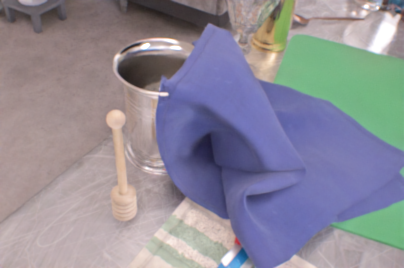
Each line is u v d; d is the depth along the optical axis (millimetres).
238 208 293
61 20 2364
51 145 1603
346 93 484
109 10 2518
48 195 335
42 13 2410
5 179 1455
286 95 444
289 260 306
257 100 314
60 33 2255
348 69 526
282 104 432
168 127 307
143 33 2344
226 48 327
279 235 296
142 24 2423
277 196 321
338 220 337
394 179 380
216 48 324
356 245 327
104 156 374
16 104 1769
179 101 294
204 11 2145
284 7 499
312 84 492
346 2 701
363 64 540
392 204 359
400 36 622
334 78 507
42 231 309
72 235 309
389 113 462
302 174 331
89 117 1750
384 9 684
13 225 311
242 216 289
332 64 532
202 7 2133
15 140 1605
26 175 1478
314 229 305
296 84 489
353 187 352
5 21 2303
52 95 1839
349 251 322
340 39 594
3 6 2438
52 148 1592
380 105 472
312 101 437
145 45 346
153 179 358
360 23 642
